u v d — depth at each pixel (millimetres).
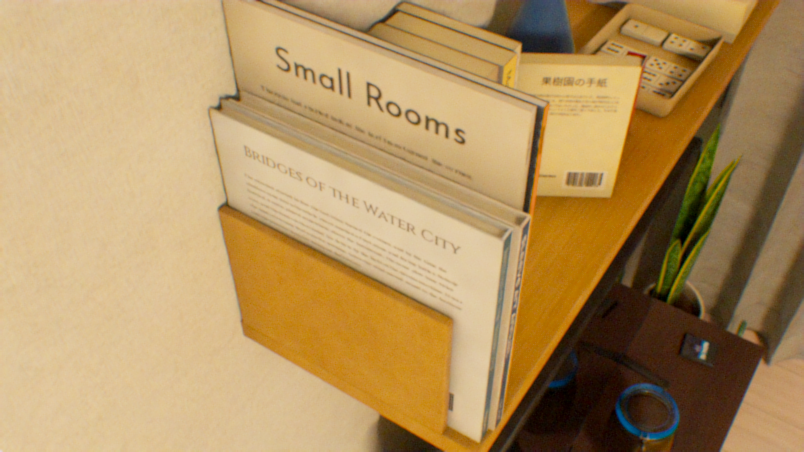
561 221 784
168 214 570
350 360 636
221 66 555
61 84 450
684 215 1771
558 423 1164
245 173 575
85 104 470
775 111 1734
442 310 545
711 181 1858
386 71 480
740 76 1703
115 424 613
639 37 981
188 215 589
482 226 484
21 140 443
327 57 500
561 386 1060
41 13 422
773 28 1595
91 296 537
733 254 2011
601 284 1075
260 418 809
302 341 661
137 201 538
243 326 704
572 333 1022
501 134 461
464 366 571
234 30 533
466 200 498
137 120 509
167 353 634
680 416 1493
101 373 576
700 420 1487
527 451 1037
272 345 696
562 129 750
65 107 459
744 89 1684
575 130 750
